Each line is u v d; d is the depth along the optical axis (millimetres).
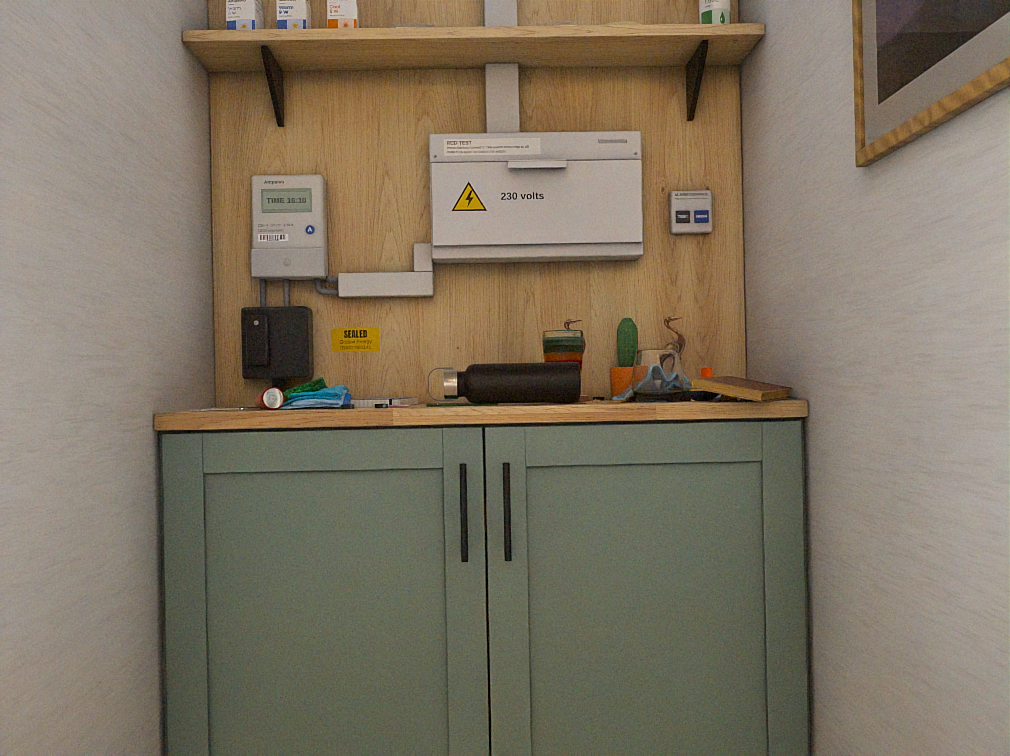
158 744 1726
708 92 2157
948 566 1242
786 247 1868
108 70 1554
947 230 1227
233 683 1740
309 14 2041
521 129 2148
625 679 1755
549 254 2061
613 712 1754
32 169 1281
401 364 2140
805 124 1746
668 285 2153
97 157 1502
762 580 1761
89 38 1480
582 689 1753
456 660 1740
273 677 1741
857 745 1560
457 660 1740
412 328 2141
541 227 2049
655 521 1757
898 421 1382
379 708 1745
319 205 2074
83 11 1459
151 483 1717
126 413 1603
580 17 2152
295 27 2006
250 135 2135
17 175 1239
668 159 2155
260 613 1741
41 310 1299
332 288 2138
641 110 2154
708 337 2155
